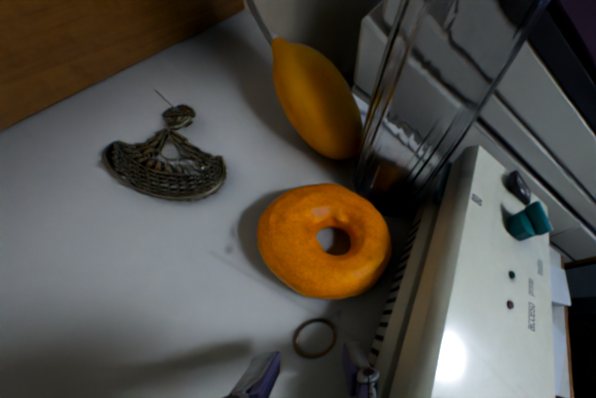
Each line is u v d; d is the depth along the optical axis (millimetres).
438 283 114
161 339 108
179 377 108
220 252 130
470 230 131
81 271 101
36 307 92
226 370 118
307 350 140
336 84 136
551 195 315
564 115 221
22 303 90
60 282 97
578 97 204
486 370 108
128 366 101
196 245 125
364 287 146
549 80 199
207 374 113
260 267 139
